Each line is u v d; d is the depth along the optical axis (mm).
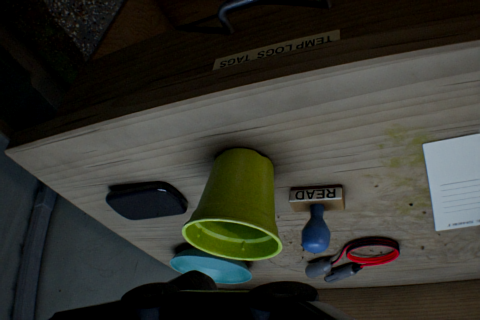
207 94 310
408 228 463
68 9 1274
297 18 359
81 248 1161
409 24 290
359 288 702
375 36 266
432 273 601
